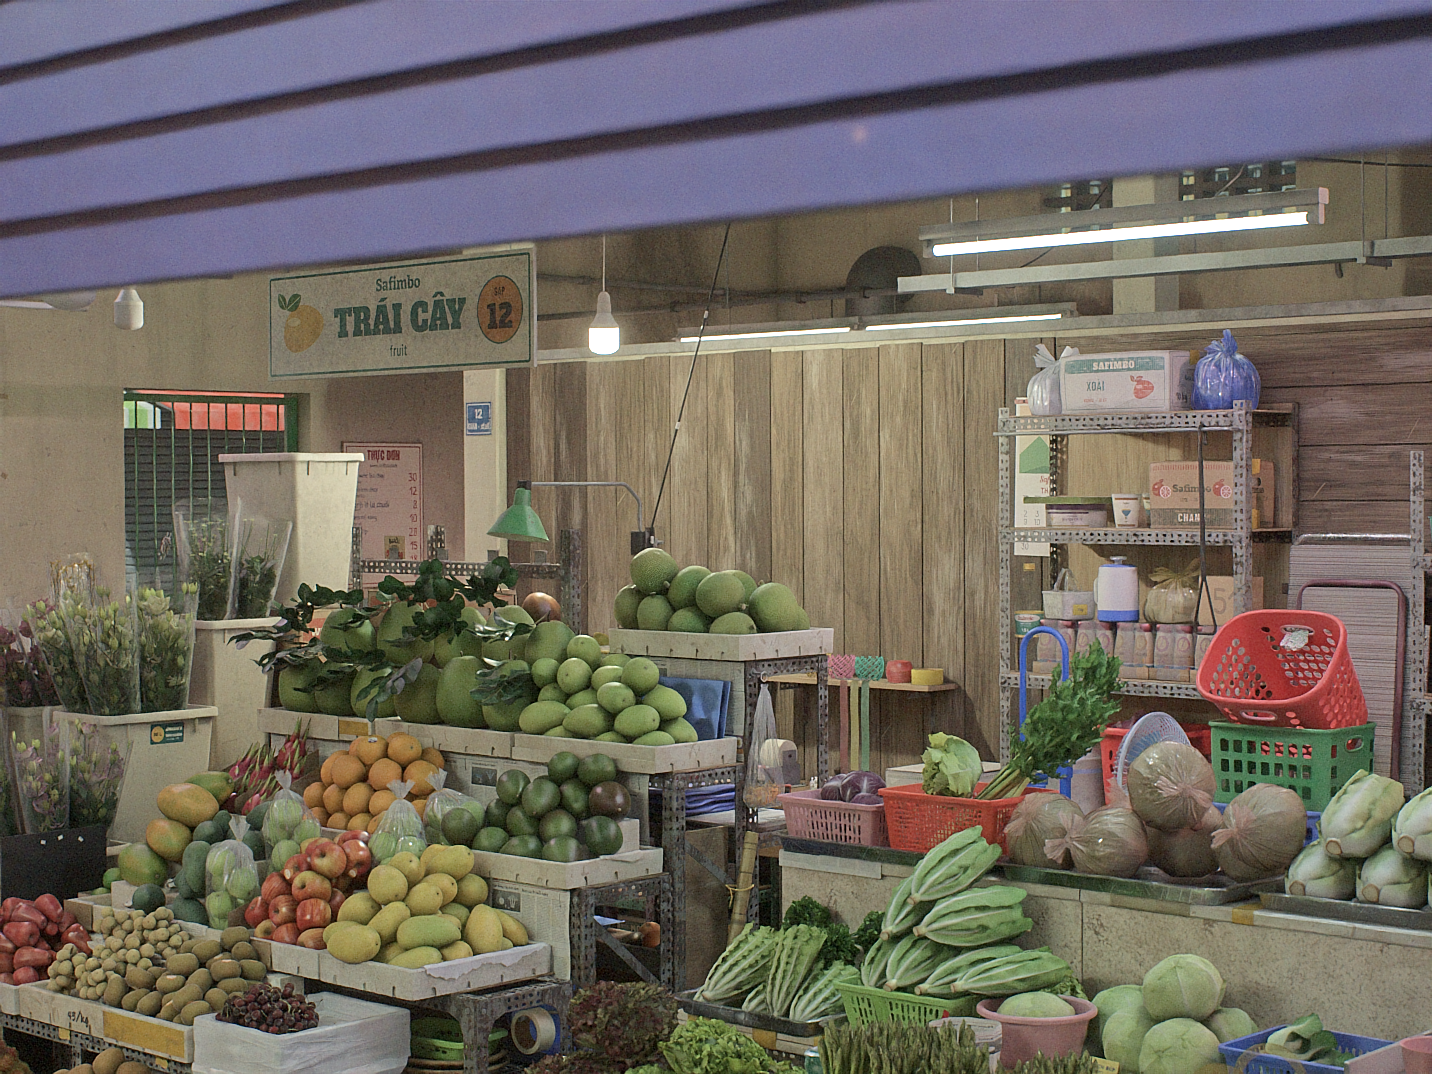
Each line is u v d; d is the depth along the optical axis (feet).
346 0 4.078
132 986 19.041
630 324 45.206
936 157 3.306
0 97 4.833
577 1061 16.742
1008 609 23.894
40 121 4.734
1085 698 17.700
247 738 24.649
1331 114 2.898
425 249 4.080
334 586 25.333
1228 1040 15.586
